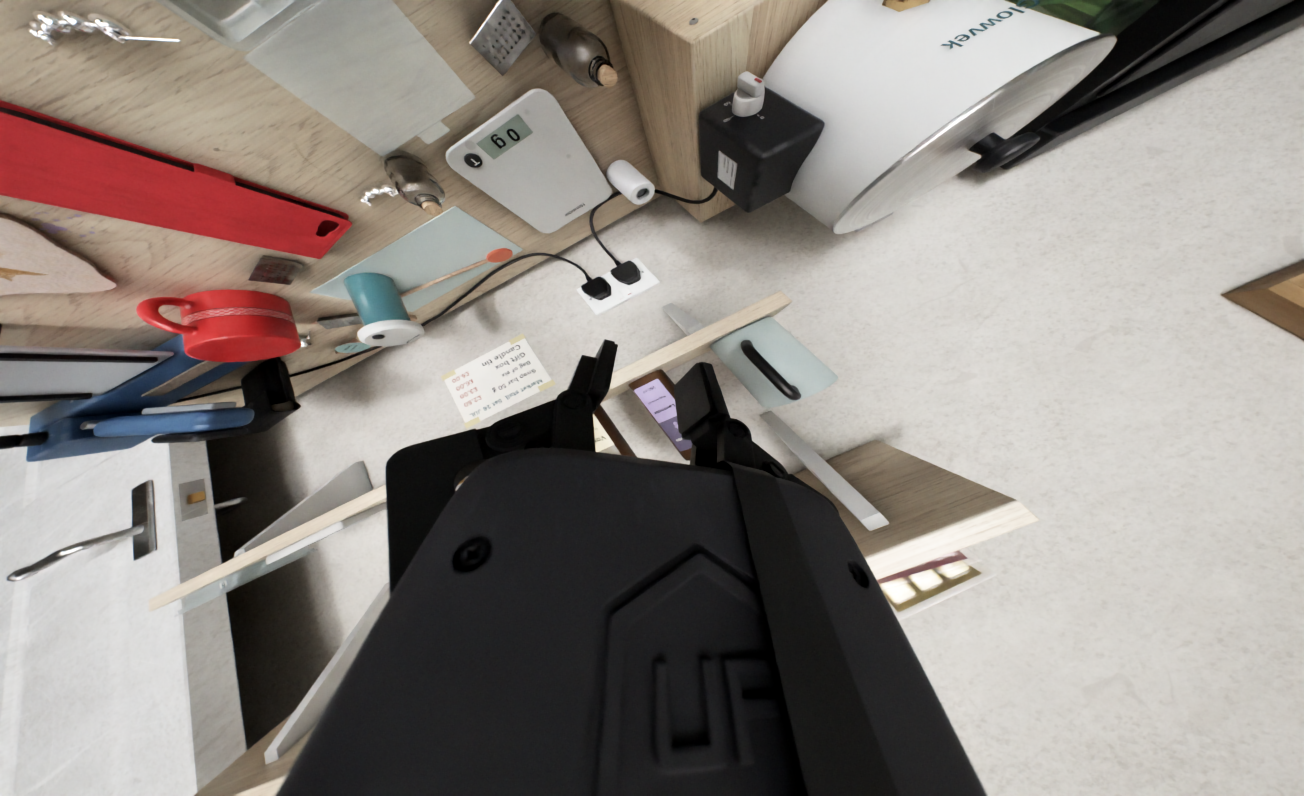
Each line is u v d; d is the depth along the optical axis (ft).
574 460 0.204
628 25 0.816
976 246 1.345
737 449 0.321
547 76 0.911
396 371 1.953
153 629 1.297
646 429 1.488
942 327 1.300
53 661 1.393
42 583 1.554
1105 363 1.146
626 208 1.694
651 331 1.608
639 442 1.481
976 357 1.245
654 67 0.859
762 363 0.778
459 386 1.800
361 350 1.781
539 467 0.192
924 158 0.688
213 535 1.492
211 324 1.005
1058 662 0.991
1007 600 1.053
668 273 1.668
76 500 1.636
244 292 1.118
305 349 1.604
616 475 0.204
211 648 1.286
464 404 1.761
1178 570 0.979
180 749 1.129
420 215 1.161
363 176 0.944
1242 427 1.023
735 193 0.990
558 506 0.175
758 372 0.923
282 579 1.769
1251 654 0.906
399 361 1.967
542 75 0.903
